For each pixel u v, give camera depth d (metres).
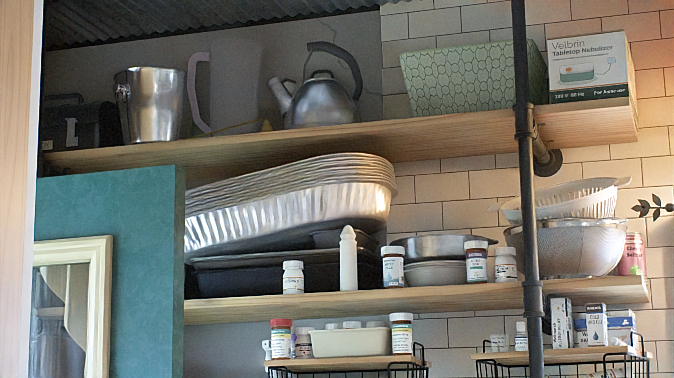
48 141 2.756
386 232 2.690
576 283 2.247
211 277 2.541
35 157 1.004
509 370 2.522
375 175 2.463
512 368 2.542
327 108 2.531
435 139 2.511
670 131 2.547
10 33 0.978
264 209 2.453
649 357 2.370
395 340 2.395
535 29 2.683
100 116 2.744
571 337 2.318
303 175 2.427
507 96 2.411
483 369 2.560
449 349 2.591
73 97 2.847
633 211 2.535
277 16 2.866
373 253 2.523
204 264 2.548
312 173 2.423
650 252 2.507
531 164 2.285
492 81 2.421
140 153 2.591
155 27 2.925
